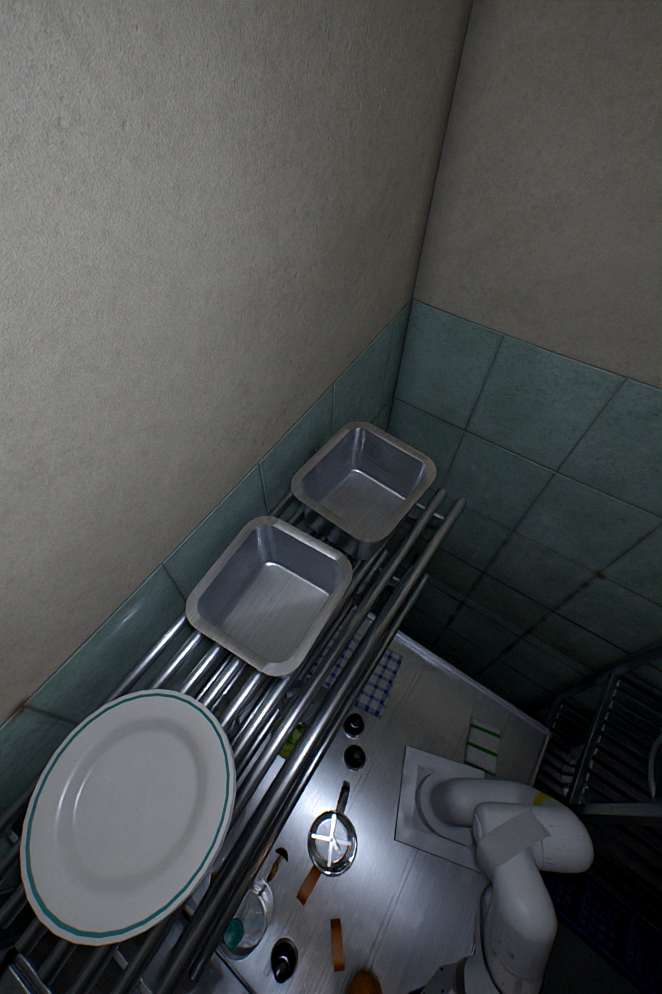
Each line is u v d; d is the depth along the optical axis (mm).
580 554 1149
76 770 559
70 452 419
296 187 499
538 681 1739
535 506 1117
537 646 1568
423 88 614
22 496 403
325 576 673
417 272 876
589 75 603
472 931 1133
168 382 475
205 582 604
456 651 1973
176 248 410
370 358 886
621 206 660
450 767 1269
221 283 472
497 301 829
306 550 645
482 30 629
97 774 564
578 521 1077
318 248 581
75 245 342
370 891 1161
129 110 334
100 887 512
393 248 749
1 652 476
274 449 737
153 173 365
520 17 605
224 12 362
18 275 322
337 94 491
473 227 772
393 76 553
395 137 611
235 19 371
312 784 1262
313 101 468
